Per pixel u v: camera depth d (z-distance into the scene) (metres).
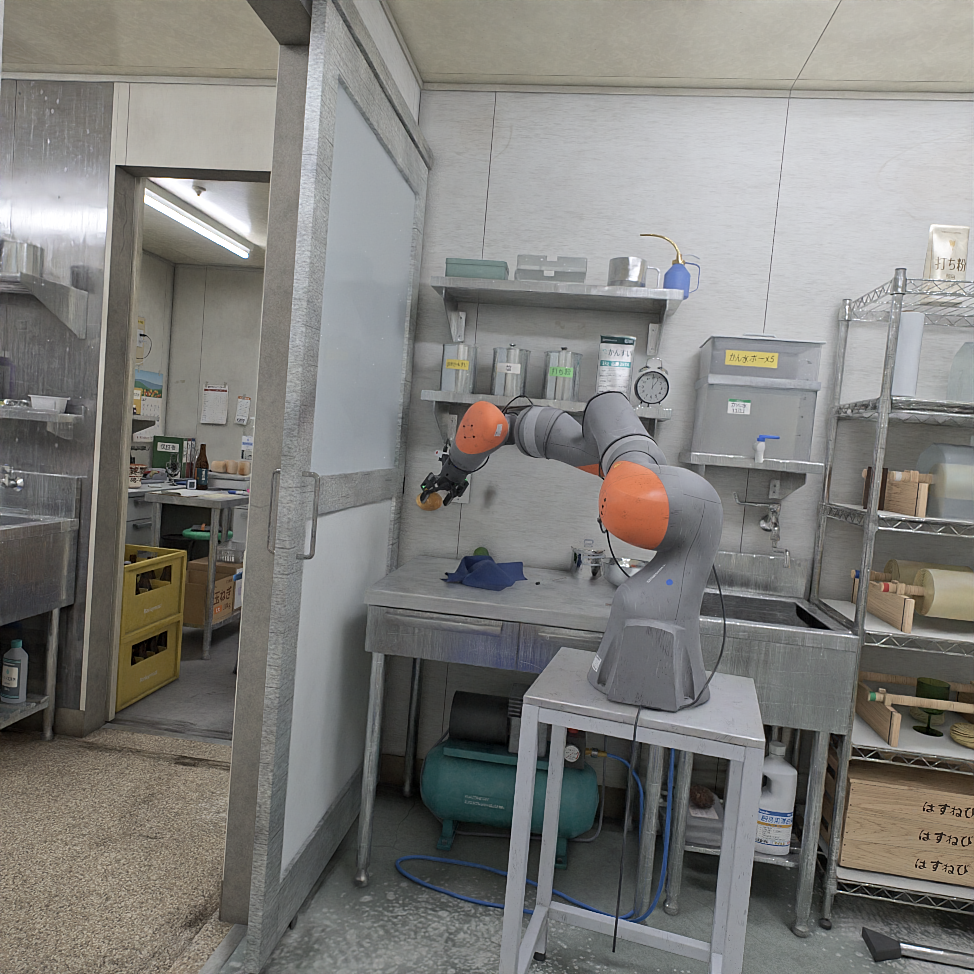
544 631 1.828
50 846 2.023
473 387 2.290
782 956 1.829
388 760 2.539
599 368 2.259
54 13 2.195
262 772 1.583
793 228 2.287
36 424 2.668
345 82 1.627
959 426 2.231
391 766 2.538
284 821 1.674
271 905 1.644
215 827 2.182
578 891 2.020
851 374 2.283
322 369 1.682
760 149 2.290
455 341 2.440
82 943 1.671
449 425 2.455
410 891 1.957
